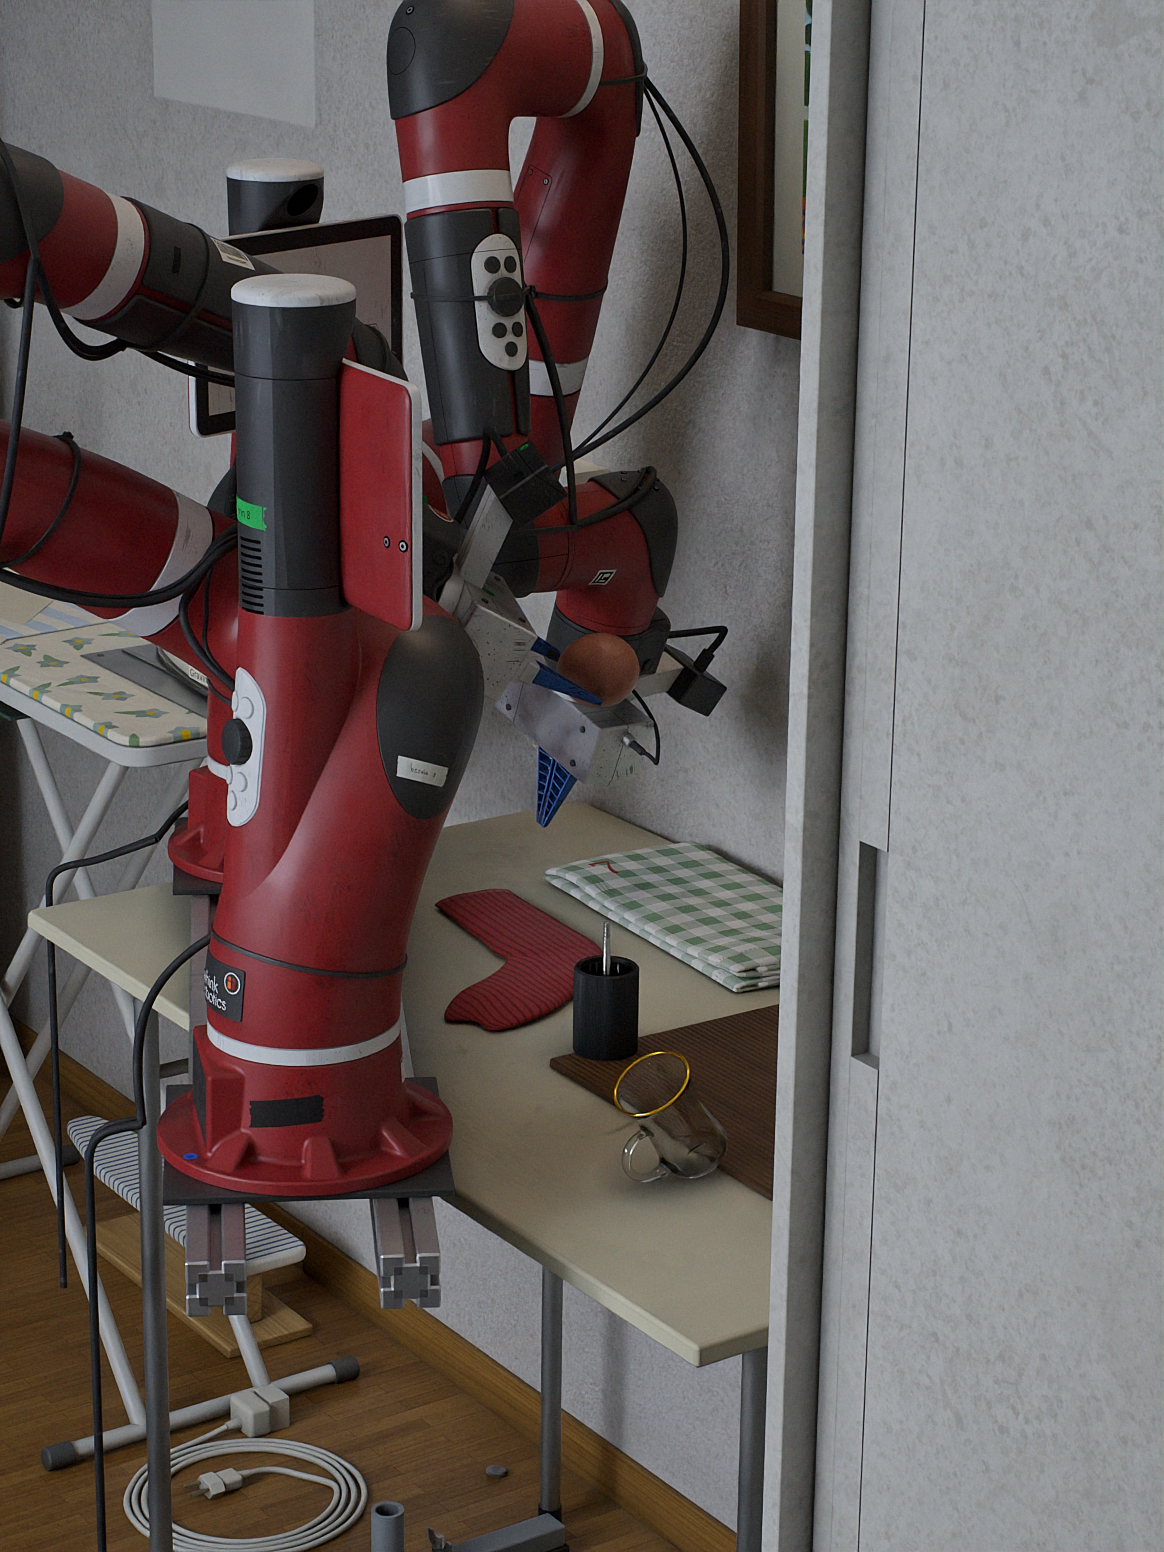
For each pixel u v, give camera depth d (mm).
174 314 2266
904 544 1888
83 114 3913
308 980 2231
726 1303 2197
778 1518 2109
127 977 2768
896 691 1915
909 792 1921
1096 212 1715
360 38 3371
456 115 2608
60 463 2280
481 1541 3268
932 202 1820
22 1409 3588
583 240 2783
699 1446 3276
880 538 1905
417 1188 2255
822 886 1989
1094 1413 1874
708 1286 2221
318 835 2213
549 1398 3315
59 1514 3378
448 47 2602
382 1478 3455
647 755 2771
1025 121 1748
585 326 2833
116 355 3945
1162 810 1747
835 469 1910
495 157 2626
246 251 2711
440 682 2230
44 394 4128
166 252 2244
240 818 2231
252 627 2197
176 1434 3539
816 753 1958
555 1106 2511
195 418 2703
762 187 2826
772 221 2841
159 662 3287
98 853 4218
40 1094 4420
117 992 3731
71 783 4251
